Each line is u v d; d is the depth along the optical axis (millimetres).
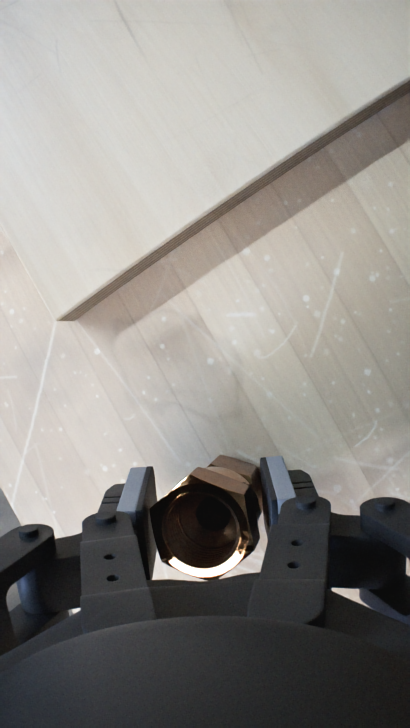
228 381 212
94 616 97
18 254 211
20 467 232
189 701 51
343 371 204
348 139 199
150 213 200
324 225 203
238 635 61
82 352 224
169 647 59
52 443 228
